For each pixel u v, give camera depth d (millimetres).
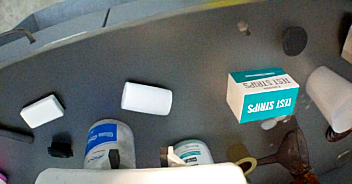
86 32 384
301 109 521
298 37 393
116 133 415
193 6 388
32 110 382
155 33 373
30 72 369
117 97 424
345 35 429
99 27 425
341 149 675
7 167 479
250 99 383
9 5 1057
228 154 537
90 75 393
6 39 758
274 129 539
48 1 1100
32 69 367
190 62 410
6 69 356
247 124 513
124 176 213
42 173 213
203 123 489
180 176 211
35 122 396
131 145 422
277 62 438
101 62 384
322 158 673
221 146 536
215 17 374
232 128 511
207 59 412
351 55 415
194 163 447
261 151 575
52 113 392
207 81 436
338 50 447
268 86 391
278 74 423
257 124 519
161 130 481
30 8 1095
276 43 416
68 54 366
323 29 413
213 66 422
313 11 389
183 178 208
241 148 528
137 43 377
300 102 508
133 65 397
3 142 438
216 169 216
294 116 529
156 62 401
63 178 208
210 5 379
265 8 376
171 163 252
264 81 404
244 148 530
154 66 404
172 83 427
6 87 374
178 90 437
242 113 396
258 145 560
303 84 480
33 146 456
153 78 416
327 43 433
